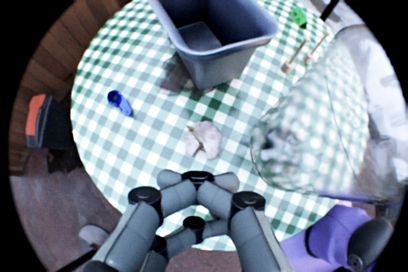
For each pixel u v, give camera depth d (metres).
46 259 1.142
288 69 0.302
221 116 0.301
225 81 0.301
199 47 0.313
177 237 0.108
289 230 0.281
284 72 0.313
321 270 0.350
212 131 0.260
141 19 0.328
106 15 1.045
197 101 0.304
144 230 0.067
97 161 0.287
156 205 0.083
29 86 0.848
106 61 0.311
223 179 0.112
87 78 0.306
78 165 1.309
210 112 0.302
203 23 0.322
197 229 0.116
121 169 0.287
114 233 0.061
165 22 0.171
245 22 0.212
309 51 0.298
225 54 0.180
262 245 0.059
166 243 0.101
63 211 1.248
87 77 0.306
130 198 0.082
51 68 0.973
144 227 0.068
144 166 0.288
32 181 1.259
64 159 1.309
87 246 1.191
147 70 0.309
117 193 0.281
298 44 0.329
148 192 0.087
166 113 0.300
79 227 1.240
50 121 0.996
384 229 0.169
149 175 0.287
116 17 0.330
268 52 0.321
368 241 0.181
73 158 1.314
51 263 1.143
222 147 0.295
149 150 0.292
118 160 0.288
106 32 0.323
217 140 0.260
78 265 0.833
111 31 0.323
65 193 1.271
